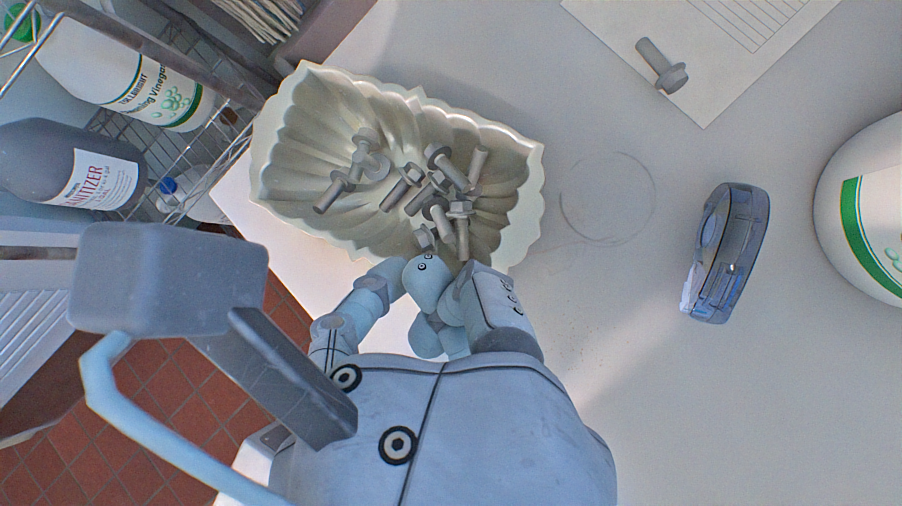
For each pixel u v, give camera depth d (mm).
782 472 343
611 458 114
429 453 89
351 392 99
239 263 79
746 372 350
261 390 85
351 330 173
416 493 84
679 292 362
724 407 353
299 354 87
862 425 333
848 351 336
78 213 1146
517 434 92
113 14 712
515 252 316
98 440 1606
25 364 1233
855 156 302
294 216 372
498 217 372
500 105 398
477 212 392
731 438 351
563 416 101
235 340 79
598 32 380
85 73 677
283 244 441
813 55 346
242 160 454
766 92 352
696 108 362
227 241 77
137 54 715
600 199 377
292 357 85
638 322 368
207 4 968
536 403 97
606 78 379
